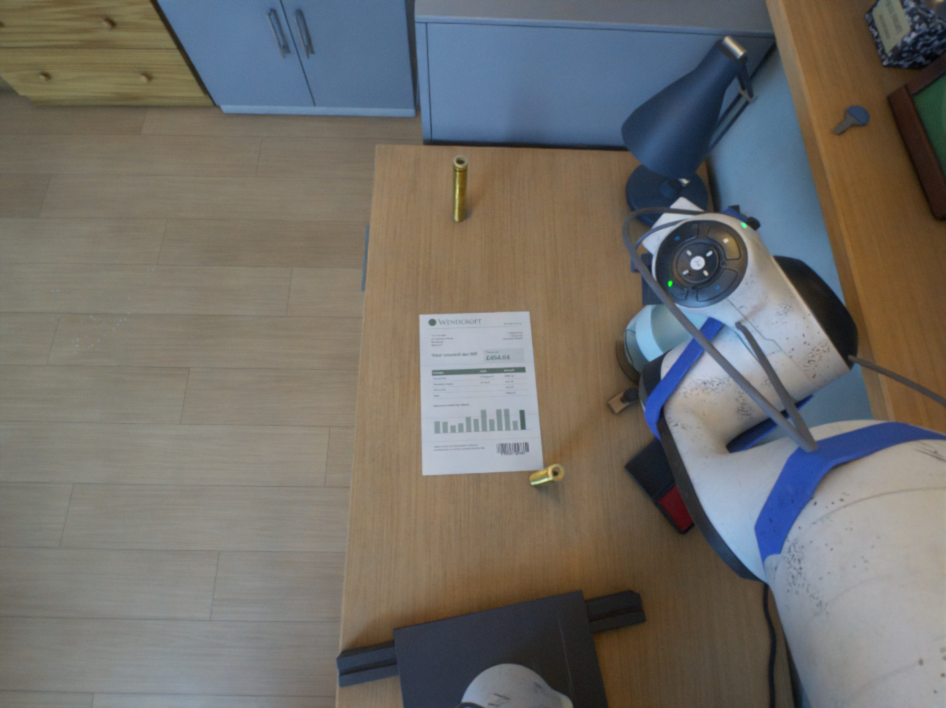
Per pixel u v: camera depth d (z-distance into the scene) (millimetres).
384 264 961
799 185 796
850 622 163
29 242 1764
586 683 713
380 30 1599
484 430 868
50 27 1605
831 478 207
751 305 369
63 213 1804
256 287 1738
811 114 500
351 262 1779
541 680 706
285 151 1917
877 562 167
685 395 417
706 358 415
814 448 218
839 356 367
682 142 695
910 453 197
